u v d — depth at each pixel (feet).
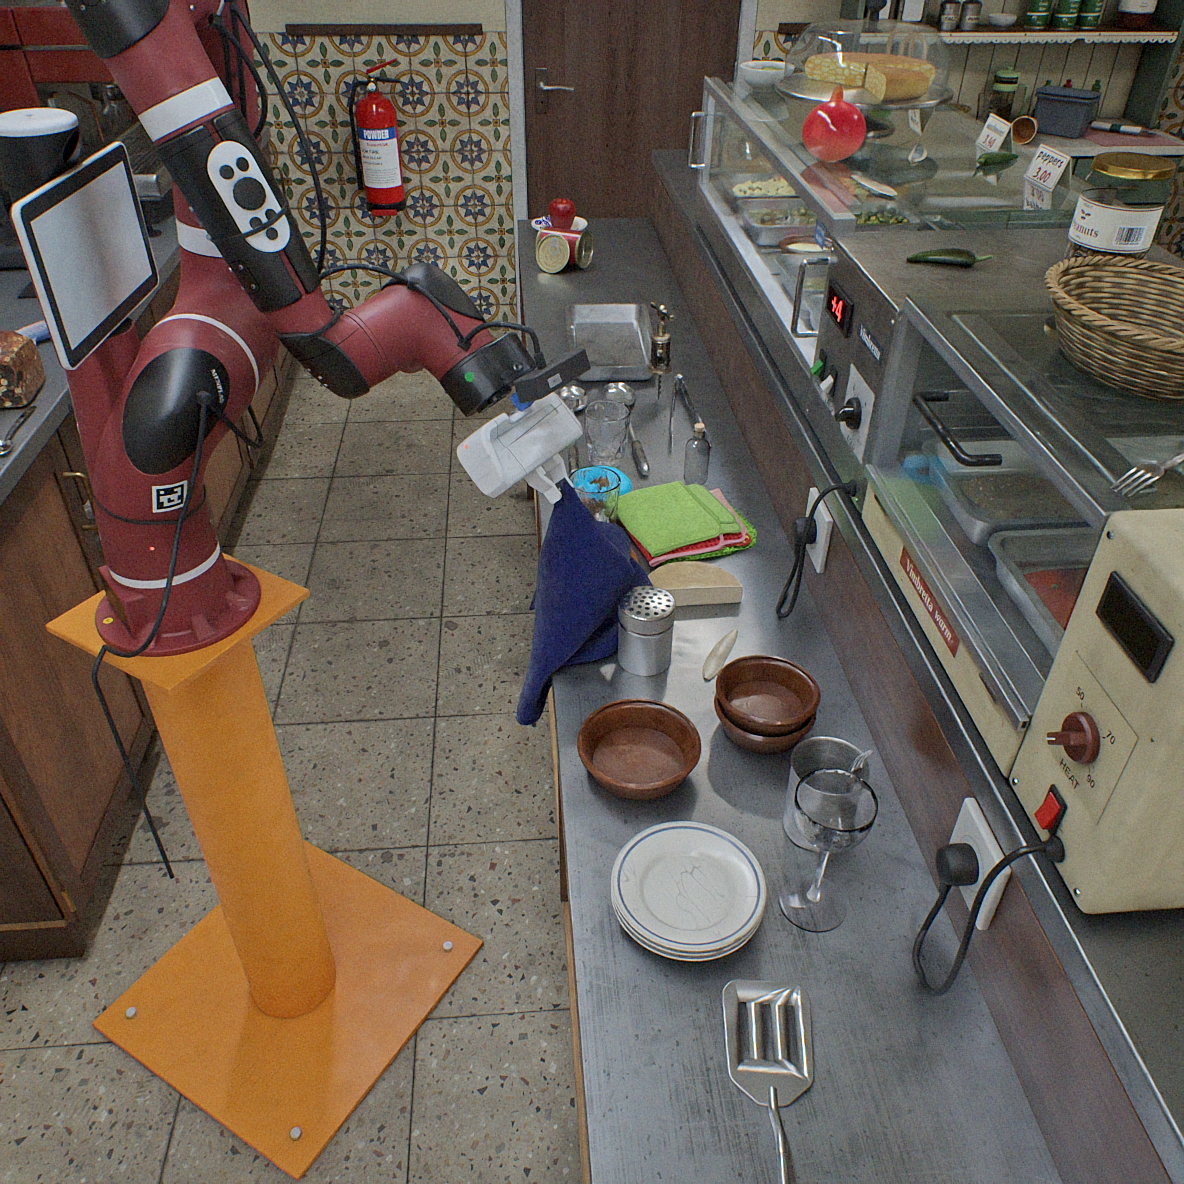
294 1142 5.410
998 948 2.862
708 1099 2.726
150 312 7.792
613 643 4.188
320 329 3.495
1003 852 2.815
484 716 8.114
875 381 3.691
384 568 9.752
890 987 2.998
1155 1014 2.305
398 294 3.691
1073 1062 2.486
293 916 5.500
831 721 3.906
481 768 7.659
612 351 6.698
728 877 3.226
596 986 2.993
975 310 3.451
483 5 11.424
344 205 12.618
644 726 3.840
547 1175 5.325
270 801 4.989
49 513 6.007
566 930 6.067
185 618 4.174
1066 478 2.439
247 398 3.884
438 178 12.516
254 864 5.122
